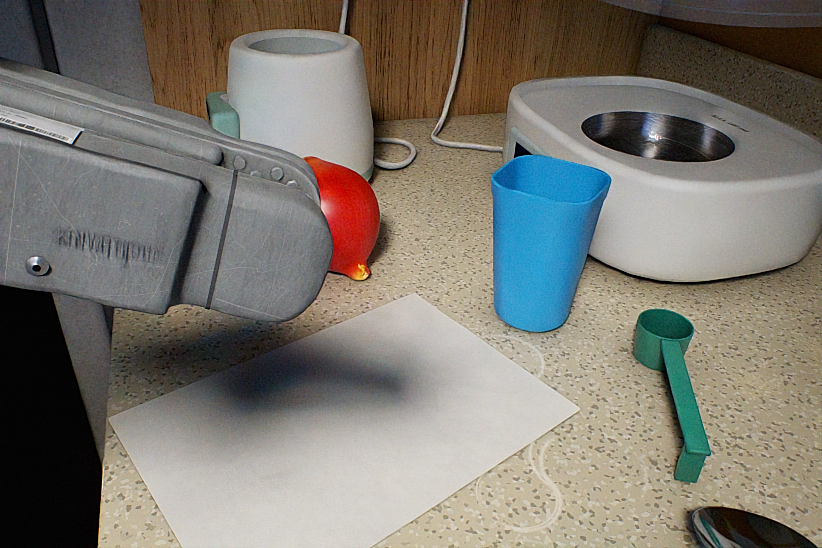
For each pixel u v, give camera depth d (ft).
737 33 2.369
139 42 2.231
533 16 2.549
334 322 1.438
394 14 2.378
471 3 2.447
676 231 1.497
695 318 1.505
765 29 2.256
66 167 0.374
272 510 1.016
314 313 1.464
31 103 0.427
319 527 0.993
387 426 1.177
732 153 1.747
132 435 1.135
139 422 1.161
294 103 1.758
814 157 1.695
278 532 0.983
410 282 1.588
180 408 1.195
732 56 2.321
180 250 0.413
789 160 1.682
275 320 0.465
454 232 1.813
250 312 0.457
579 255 1.324
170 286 0.423
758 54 2.296
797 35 2.144
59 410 5.380
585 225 1.274
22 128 0.368
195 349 1.342
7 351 5.981
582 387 1.289
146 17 2.133
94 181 0.382
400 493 1.053
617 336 1.435
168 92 2.268
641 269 1.579
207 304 0.448
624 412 1.234
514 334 1.427
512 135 1.905
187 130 0.474
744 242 1.531
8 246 0.387
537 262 1.315
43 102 0.430
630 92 2.145
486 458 1.119
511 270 1.358
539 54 2.637
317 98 1.768
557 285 1.342
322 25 2.318
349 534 0.985
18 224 0.382
